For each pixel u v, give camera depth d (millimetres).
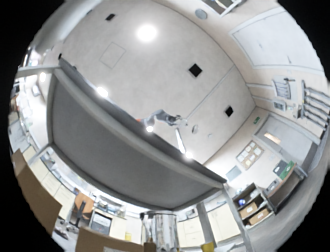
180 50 1700
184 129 2506
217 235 725
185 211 2071
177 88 2072
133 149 422
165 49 1670
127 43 1492
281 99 1075
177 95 2138
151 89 2033
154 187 567
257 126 2050
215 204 1714
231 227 701
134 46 1556
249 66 1421
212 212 1238
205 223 486
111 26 1143
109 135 383
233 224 727
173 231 296
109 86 1876
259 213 552
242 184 1542
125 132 345
